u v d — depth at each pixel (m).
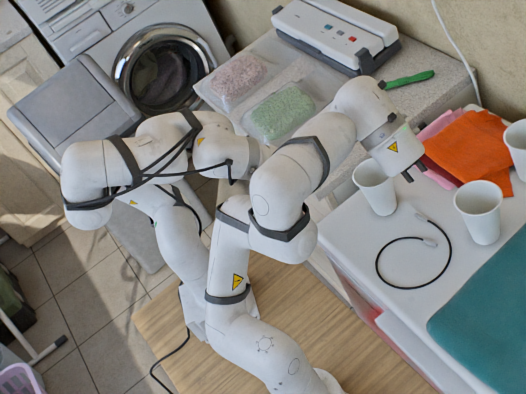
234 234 1.002
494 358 1.081
